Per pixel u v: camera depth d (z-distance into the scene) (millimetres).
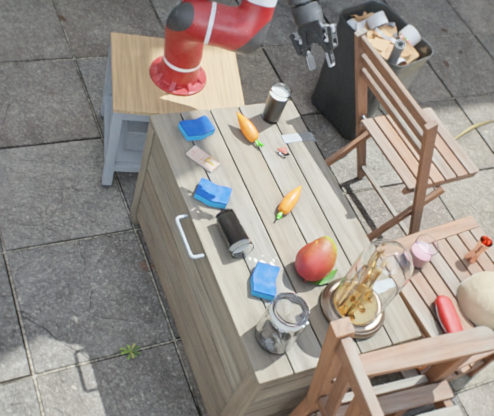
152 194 2294
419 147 2158
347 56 2926
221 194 2018
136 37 2540
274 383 1827
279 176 2161
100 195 2603
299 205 2110
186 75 2390
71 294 2325
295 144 2267
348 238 2083
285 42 3476
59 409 2086
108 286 2380
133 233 2539
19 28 3028
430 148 2095
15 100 2774
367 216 2905
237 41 2163
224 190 2031
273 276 1891
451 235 2349
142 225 2462
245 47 2181
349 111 3051
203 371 2108
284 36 3504
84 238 2474
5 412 2039
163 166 2144
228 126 2234
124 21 3243
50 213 2496
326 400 1755
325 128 3167
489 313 2106
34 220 2460
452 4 4139
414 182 2424
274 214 2062
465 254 2307
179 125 2159
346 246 2062
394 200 3005
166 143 2118
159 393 2199
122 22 3235
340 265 2012
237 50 2195
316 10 1715
